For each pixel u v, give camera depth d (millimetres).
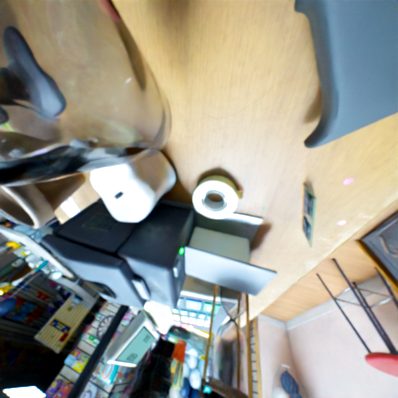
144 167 133
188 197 200
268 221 181
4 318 3835
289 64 97
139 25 109
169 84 126
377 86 69
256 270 163
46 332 3419
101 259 138
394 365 800
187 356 2326
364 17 58
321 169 128
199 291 283
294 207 159
